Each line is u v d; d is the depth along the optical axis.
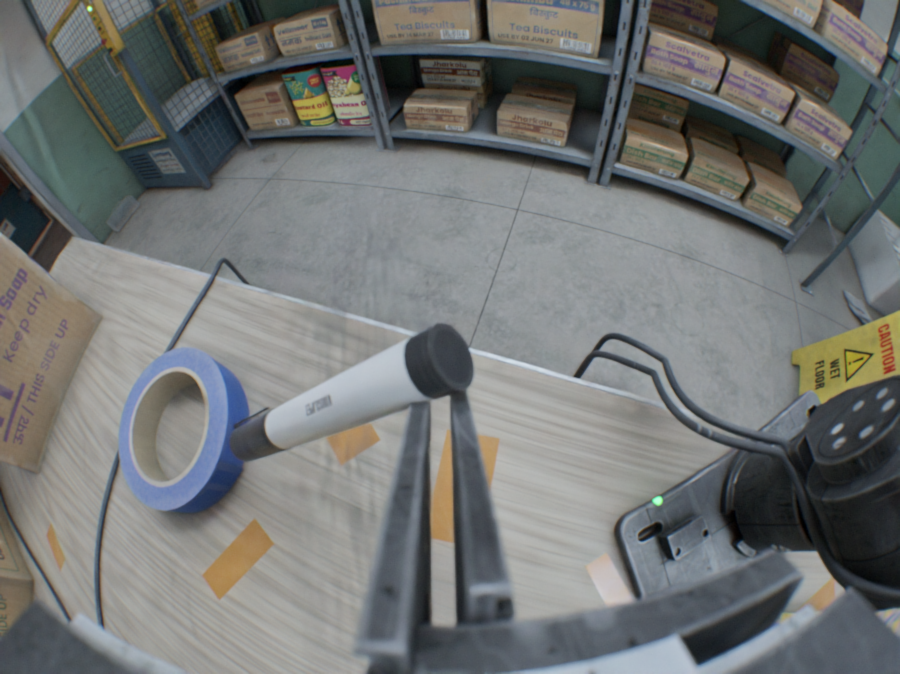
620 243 1.219
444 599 0.154
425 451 0.065
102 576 0.158
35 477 0.197
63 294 0.219
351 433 0.198
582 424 0.187
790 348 0.950
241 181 1.682
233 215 1.546
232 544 0.172
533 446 0.185
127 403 0.195
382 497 0.181
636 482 0.169
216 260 1.415
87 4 0.481
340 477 0.188
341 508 0.180
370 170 1.545
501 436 0.189
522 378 0.203
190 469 0.170
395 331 0.225
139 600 0.152
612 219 1.274
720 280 1.108
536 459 0.182
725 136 1.142
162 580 0.160
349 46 1.164
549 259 1.213
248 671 0.135
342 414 0.098
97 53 1.020
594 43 0.864
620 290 1.130
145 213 1.764
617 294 1.125
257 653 0.141
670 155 1.112
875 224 0.851
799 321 0.988
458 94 1.371
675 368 0.989
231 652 0.140
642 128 1.159
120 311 0.272
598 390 0.195
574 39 0.880
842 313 0.966
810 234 1.171
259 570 0.165
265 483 0.189
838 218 1.123
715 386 0.943
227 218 1.544
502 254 1.241
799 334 0.966
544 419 0.191
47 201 1.185
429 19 0.963
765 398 0.894
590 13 0.768
